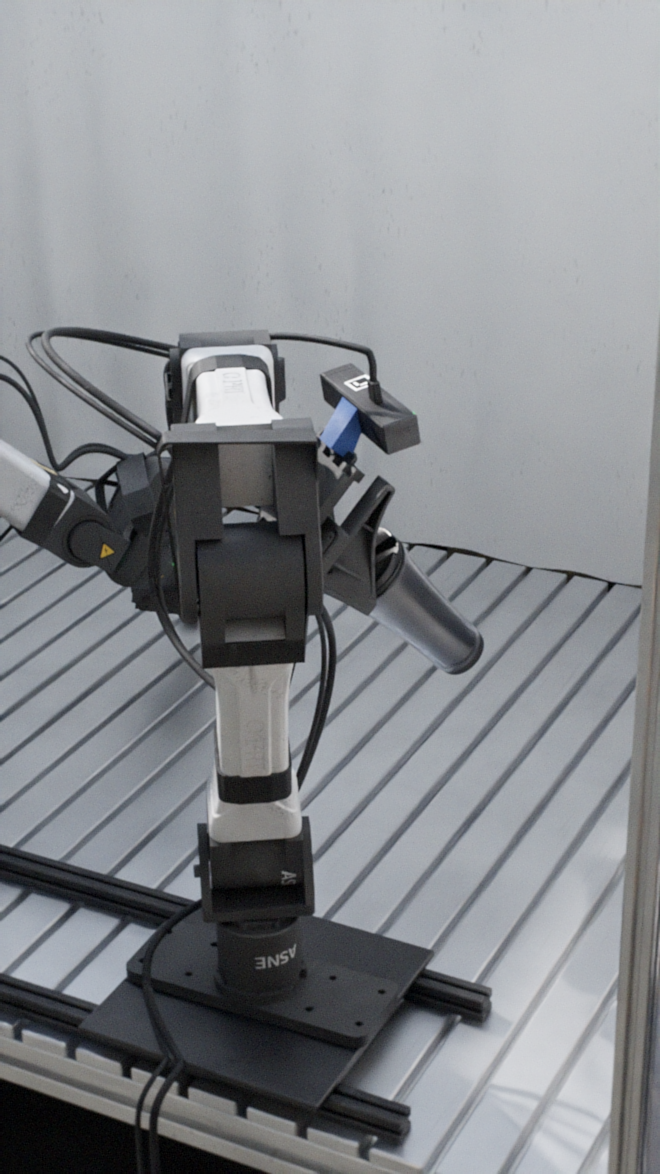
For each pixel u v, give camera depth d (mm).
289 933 1396
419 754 1794
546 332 2038
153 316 2260
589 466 2085
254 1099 1370
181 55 2116
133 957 1461
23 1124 2048
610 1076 1386
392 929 1549
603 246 1977
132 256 2240
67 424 2385
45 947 1535
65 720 1862
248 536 1214
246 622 1252
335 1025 1385
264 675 1261
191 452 1205
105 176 2217
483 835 1670
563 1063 1401
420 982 1454
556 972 1515
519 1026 1451
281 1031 1396
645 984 1157
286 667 1258
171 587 1894
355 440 1520
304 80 2052
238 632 1244
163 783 1755
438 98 1998
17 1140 2026
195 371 1353
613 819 1689
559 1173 1300
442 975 1461
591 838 1663
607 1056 1406
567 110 1936
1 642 2025
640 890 1137
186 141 2157
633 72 1887
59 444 2401
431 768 1771
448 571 2150
